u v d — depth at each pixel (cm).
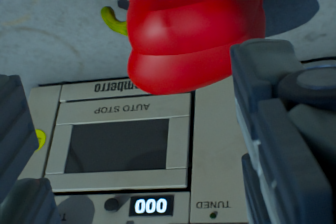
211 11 26.8
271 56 9.6
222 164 35.1
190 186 37.8
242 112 10.0
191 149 37.5
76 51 39.6
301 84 7.9
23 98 11.4
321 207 5.5
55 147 39.2
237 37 28.0
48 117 41.3
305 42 36.8
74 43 38.7
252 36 28.7
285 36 36.4
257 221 10.1
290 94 7.8
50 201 12.3
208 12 26.8
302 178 5.7
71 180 37.2
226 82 38.9
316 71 8.3
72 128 39.9
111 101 40.4
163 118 38.3
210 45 27.9
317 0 33.1
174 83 29.6
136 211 34.6
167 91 30.4
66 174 37.6
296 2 33.4
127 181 36.0
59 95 42.4
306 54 38.0
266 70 8.9
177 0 27.4
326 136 6.5
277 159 6.5
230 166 34.9
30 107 42.4
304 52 37.8
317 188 5.5
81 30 37.3
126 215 34.8
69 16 36.1
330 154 6.3
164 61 28.8
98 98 41.2
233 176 34.4
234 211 33.1
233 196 33.7
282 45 10.2
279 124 7.0
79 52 39.7
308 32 35.8
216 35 27.3
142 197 35.1
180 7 27.1
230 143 35.9
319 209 5.5
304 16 34.5
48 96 42.6
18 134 10.9
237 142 35.8
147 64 29.3
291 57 9.7
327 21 34.7
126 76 42.0
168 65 28.9
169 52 28.3
